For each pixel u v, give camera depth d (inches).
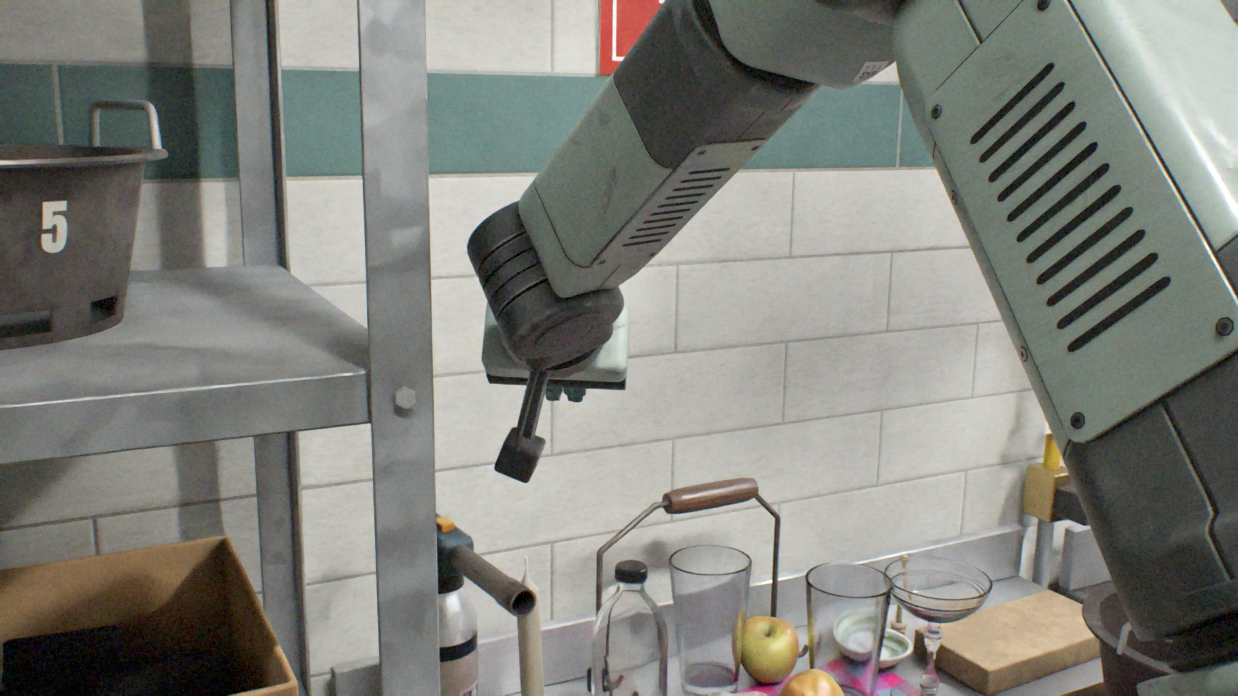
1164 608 10.10
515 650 47.05
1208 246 10.16
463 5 42.37
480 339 45.28
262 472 40.16
